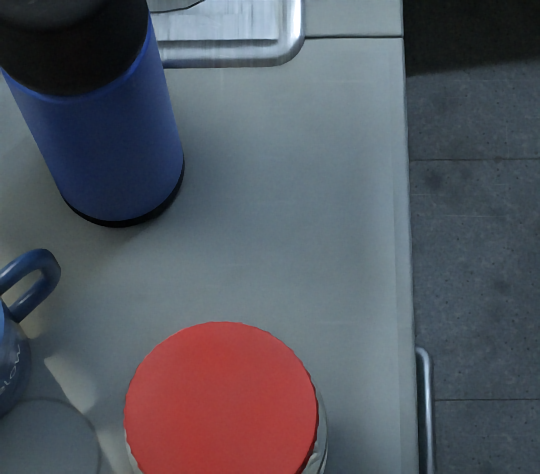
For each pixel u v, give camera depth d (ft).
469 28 6.005
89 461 2.676
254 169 2.839
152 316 2.756
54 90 2.168
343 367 2.716
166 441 2.134
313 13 2.936
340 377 2.711
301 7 2.930
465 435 5.501
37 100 2.224
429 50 5.979
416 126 5.881
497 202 5.775
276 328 2.742
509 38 5.986
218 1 2.942
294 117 2.869
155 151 2.546
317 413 2.144
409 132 5.874
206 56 2.899
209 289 2.769
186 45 2.910
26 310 2.682
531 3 6.032
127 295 2.770
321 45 2.914
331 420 2.687
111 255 2.794
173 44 2.912
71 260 2.793
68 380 2.723
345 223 2.801
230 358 2.169
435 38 5.995
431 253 5.719
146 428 2.140
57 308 2.766
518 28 5.999
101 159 2.449
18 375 2.621
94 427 2.695
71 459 2.678
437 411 5.531
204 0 2.947
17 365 2.592
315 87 2.887
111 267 2.787
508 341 5.605
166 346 2.177
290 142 2.853
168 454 2.128
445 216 5.763
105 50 2.106
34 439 2.691
